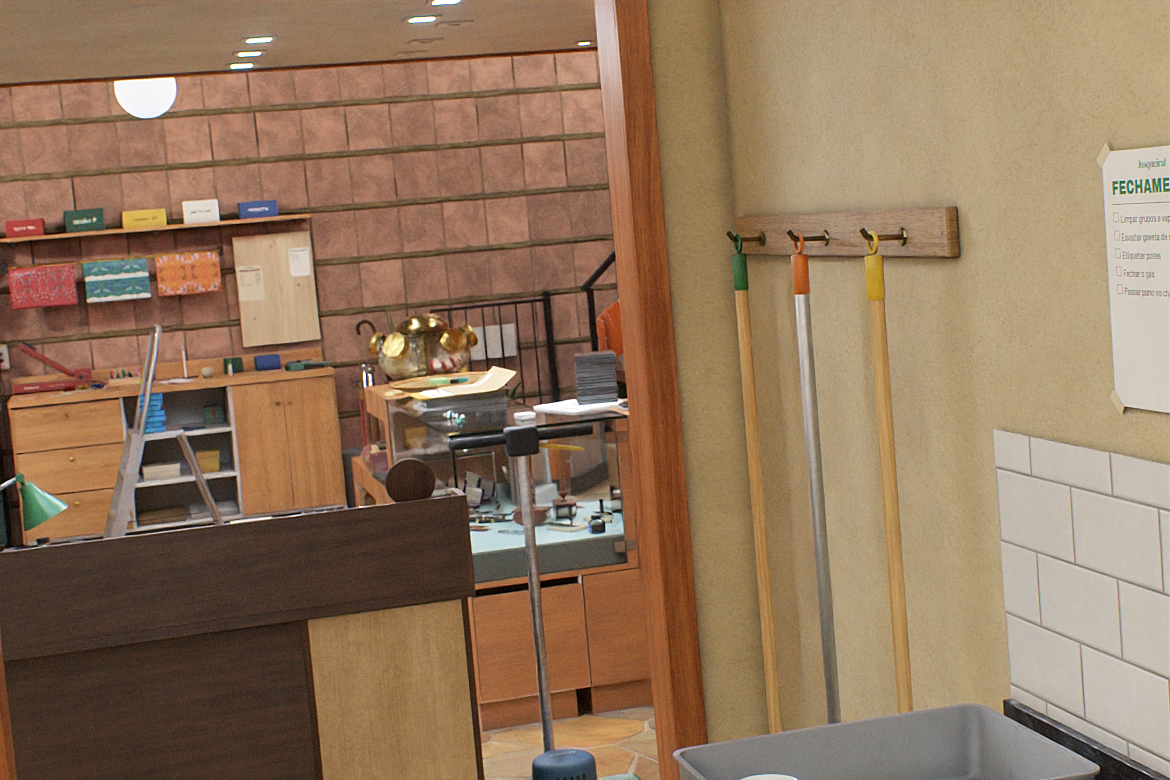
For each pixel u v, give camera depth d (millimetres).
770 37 3161
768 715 3324
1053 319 2304
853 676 3106
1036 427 2378
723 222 3442
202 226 10962
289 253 11060
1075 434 2282
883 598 2940
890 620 2922
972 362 2538
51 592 4351
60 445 10250
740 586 3505
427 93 11237
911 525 2801
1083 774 2117
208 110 10924
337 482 10652
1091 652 2287
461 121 11302
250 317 11032
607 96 3462
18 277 10542
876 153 2778
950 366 2607
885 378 2672
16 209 10693
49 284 10587
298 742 4537
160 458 10970
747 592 3509
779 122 3163
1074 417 2279
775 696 3312
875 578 2964
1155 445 2106
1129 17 2064
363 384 10271
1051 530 2352
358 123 11147
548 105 11434
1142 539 2140
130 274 10695
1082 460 2256
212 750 4486
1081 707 2327
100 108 10765
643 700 6222
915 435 2750
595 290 11609
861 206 2855
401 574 4558
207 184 10950
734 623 3508
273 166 11040
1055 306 2295
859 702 3092
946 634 2720
